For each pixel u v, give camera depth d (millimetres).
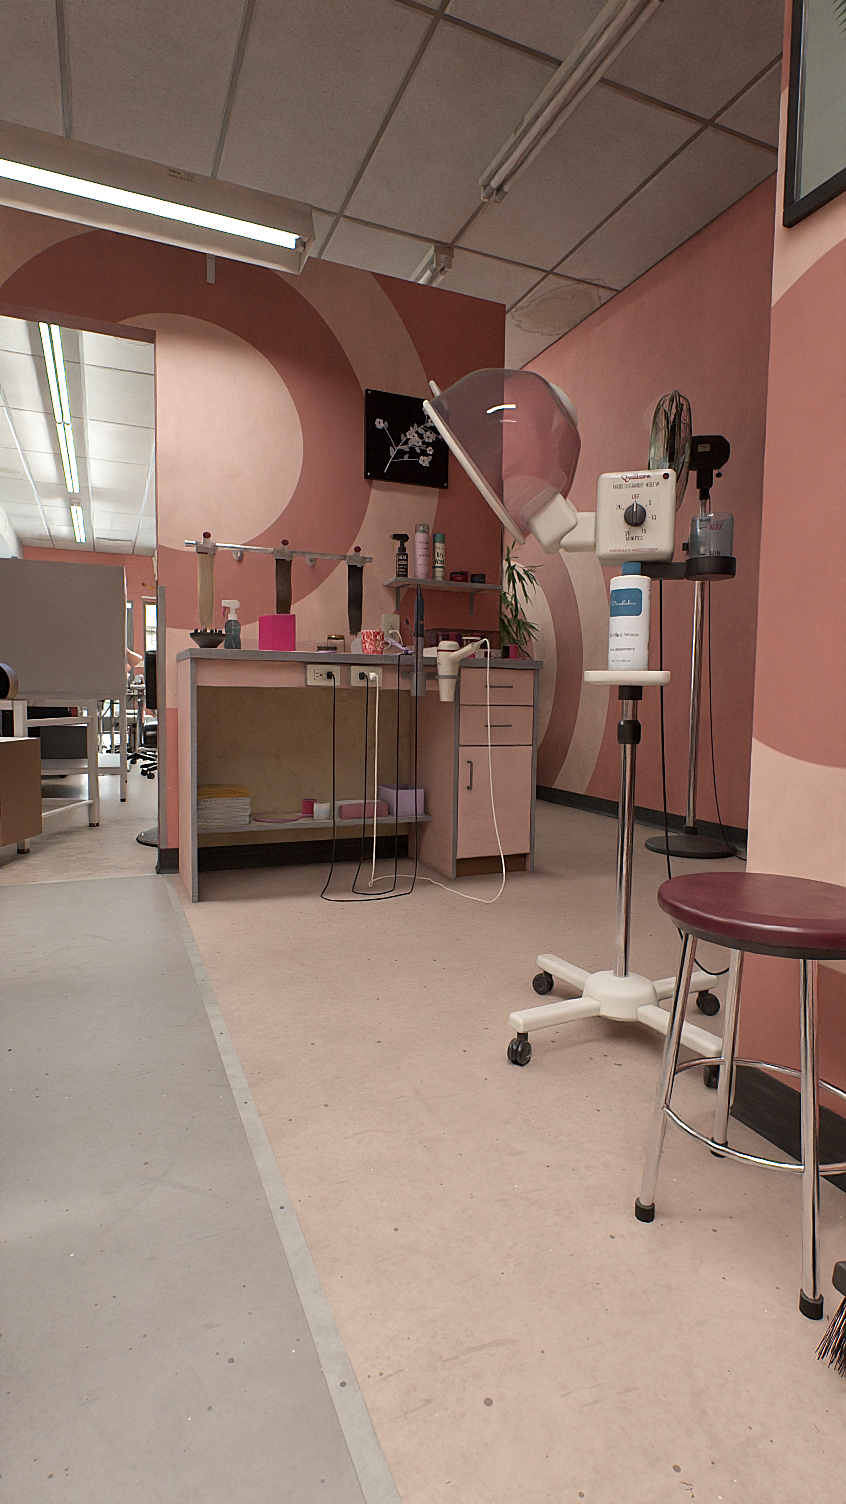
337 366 3118
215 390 2939
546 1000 1794
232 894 2695
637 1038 1600
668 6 2604
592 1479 695
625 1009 1534
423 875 3024
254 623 3058
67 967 1958
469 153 3305
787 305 1196
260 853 3129
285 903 2589
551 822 4357
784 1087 1217
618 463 4491
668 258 4076
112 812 4475
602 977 1605
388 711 3285
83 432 6991
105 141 3285
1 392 6094
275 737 3100
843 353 1108
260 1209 1051
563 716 5063
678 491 3680
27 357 5431
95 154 2306
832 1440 735
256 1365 807
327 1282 923
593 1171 1148
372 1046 1545
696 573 1478
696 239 3883
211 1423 742
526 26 2690
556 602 5123
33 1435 727
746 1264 963
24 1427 735
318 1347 830
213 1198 1072
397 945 2172
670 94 2983
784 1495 684
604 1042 1579
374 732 3266
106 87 2987
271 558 3067
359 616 3069
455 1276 936
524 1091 1378
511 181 3359
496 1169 1149
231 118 3149
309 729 3153
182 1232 1004
